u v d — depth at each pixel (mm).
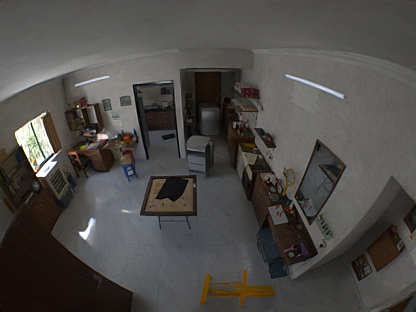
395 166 557
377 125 720
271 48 2159
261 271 1917
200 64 3210
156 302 1486
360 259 1310
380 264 801
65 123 3200
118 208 2897
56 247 641
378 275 826
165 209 2235
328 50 1023
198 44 2259
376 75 633
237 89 3600
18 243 310
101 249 2058
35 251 429
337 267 1646
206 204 3114
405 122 450
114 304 1040
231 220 2782
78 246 1970
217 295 1641
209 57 3139
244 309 1427
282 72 2112
